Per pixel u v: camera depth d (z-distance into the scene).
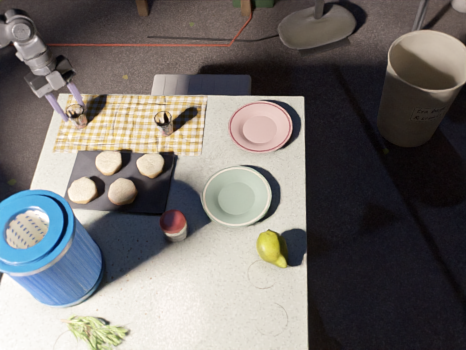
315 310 1.846
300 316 1.082
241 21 2.652
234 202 1.227
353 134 2.242
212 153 1.312
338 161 2.173
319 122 2.286
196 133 1.347
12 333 1.094
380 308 1.837
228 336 1.068
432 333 1.783
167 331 1.079
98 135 1.360
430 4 2.646
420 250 1.945
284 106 1.380
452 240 1.959
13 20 1.133
